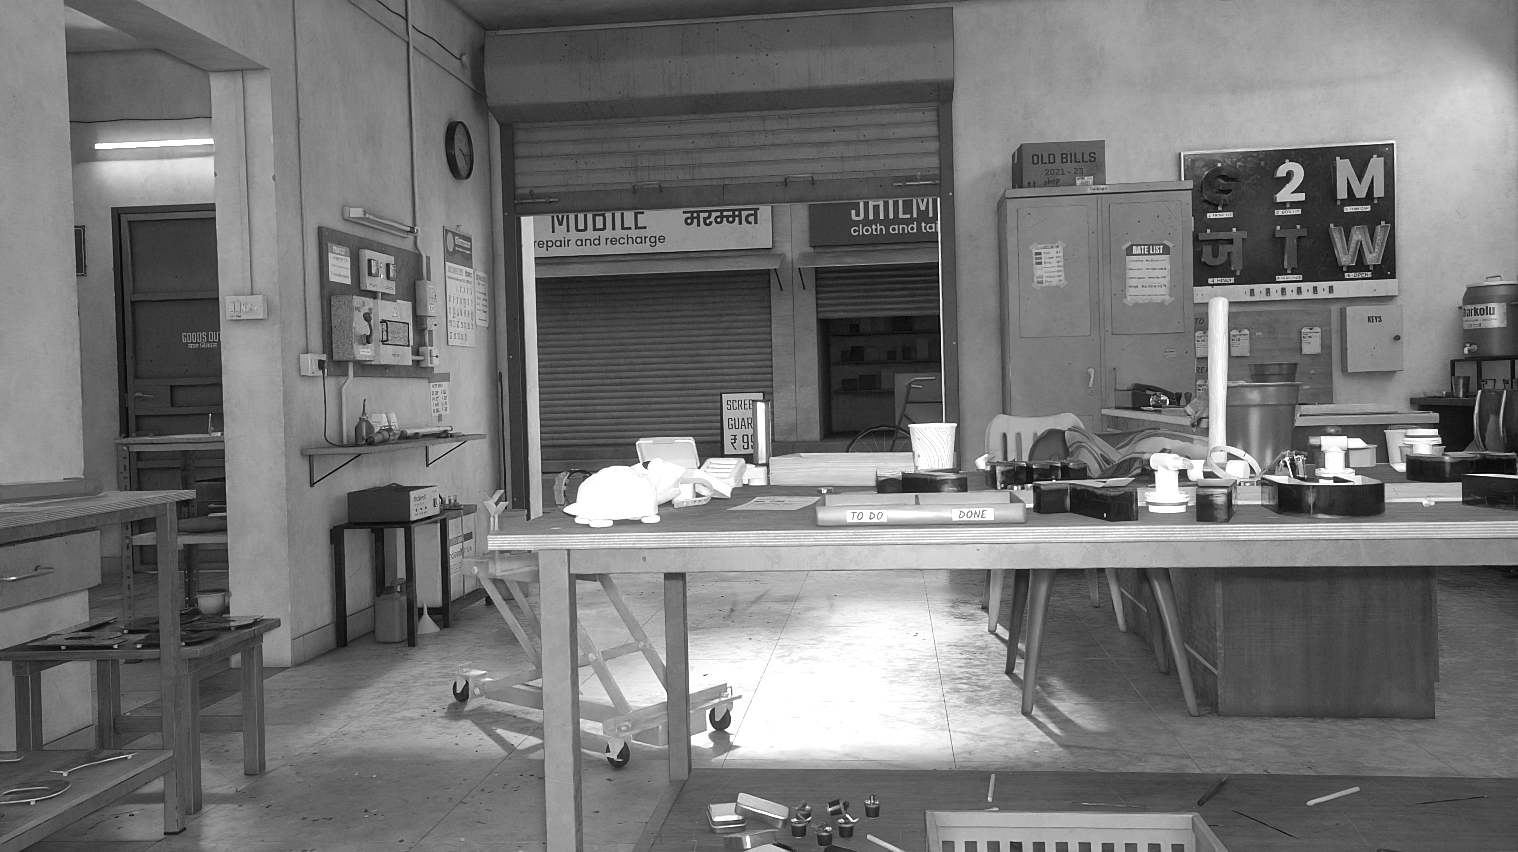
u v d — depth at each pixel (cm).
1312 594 351.3
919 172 653.9
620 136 683.6
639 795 298.6
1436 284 644.3
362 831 280.2
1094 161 623.7
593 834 273.3
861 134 667.5
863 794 230.5
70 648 298.7
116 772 266.3
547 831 160.7
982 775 239.9
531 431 705.8
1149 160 659.0
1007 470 201.8
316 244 484.7
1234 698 354.2
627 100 661.6
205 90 717.0
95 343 727.4
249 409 456.2
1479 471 200.1
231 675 445.8
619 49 656.5
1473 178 641.4
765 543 151.8
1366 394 649.1
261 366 455.4
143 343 727.5
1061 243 615.1
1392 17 644.3
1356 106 647.0
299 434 466.6
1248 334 651.9
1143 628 458.6
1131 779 235.5
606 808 290.0
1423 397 633.9
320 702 401.2
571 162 684.5
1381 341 639.2
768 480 236.3
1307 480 201.1
